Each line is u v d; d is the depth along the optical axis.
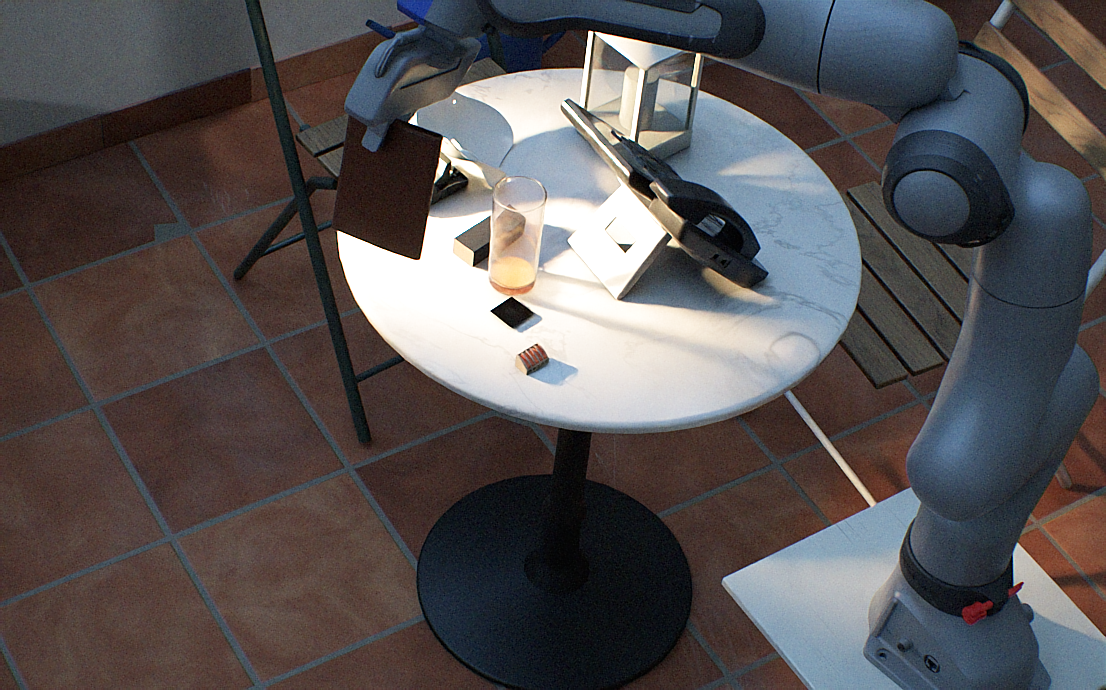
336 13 3.679
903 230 2.891
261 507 3.032
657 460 3.172
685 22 1.675
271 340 3.282
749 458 3.193
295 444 3.128
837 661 2.127
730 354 2.323
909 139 1.683
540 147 2.554
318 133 2.925
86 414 3.131
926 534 2.022
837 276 2.434
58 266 3.359
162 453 3.089
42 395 3.150
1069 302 1.773
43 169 3.527
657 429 2.243
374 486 3.083
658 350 2.317
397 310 2.325
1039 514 3.163
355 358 3.269
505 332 2.315
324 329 3.309
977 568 2.012
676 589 2.972
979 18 4.118
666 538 3.041
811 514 3.123
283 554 2.974
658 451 3.186
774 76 1.719
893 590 2.096
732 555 3.051
